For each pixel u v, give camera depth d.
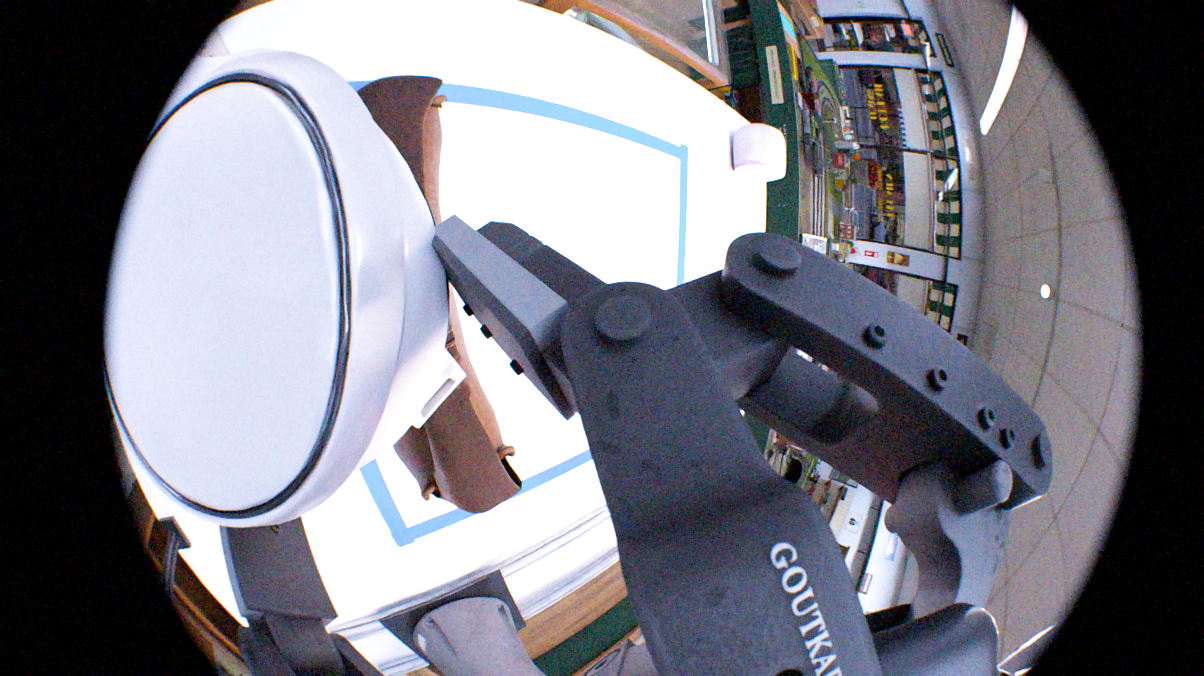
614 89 0.477
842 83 3.417
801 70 1.351
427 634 0.363
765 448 2.071
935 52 1.805
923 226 3.519
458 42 0.271
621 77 0.478
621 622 2.663
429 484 0.258
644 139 0.561
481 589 0.482
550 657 2.186
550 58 0.375
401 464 0.383
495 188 0.398
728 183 0.808
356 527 0.331
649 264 0.658
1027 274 1.332
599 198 0.529
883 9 1.991
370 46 0.189
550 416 0.569
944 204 3.797
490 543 0.525
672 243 0.694
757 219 0.979
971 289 3.032
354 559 0.324
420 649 0.358
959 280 3.180
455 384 0.104
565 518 0.659
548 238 0.482
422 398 0.051
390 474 0.372
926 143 2.940
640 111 0.534
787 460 2.912
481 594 0.483
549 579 0.669
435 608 0.408
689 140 0.654
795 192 1.545
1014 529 0.784
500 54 0.321
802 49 1.434
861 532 3.703
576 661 2.170
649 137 0.568
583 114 0.454
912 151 3.212
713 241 0.811
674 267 0.718
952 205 3.541
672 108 0.590
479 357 0.448
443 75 0.282
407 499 0.395
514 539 0.566
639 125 0.543
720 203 0.798
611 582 2.677
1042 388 0.964
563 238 0.501
